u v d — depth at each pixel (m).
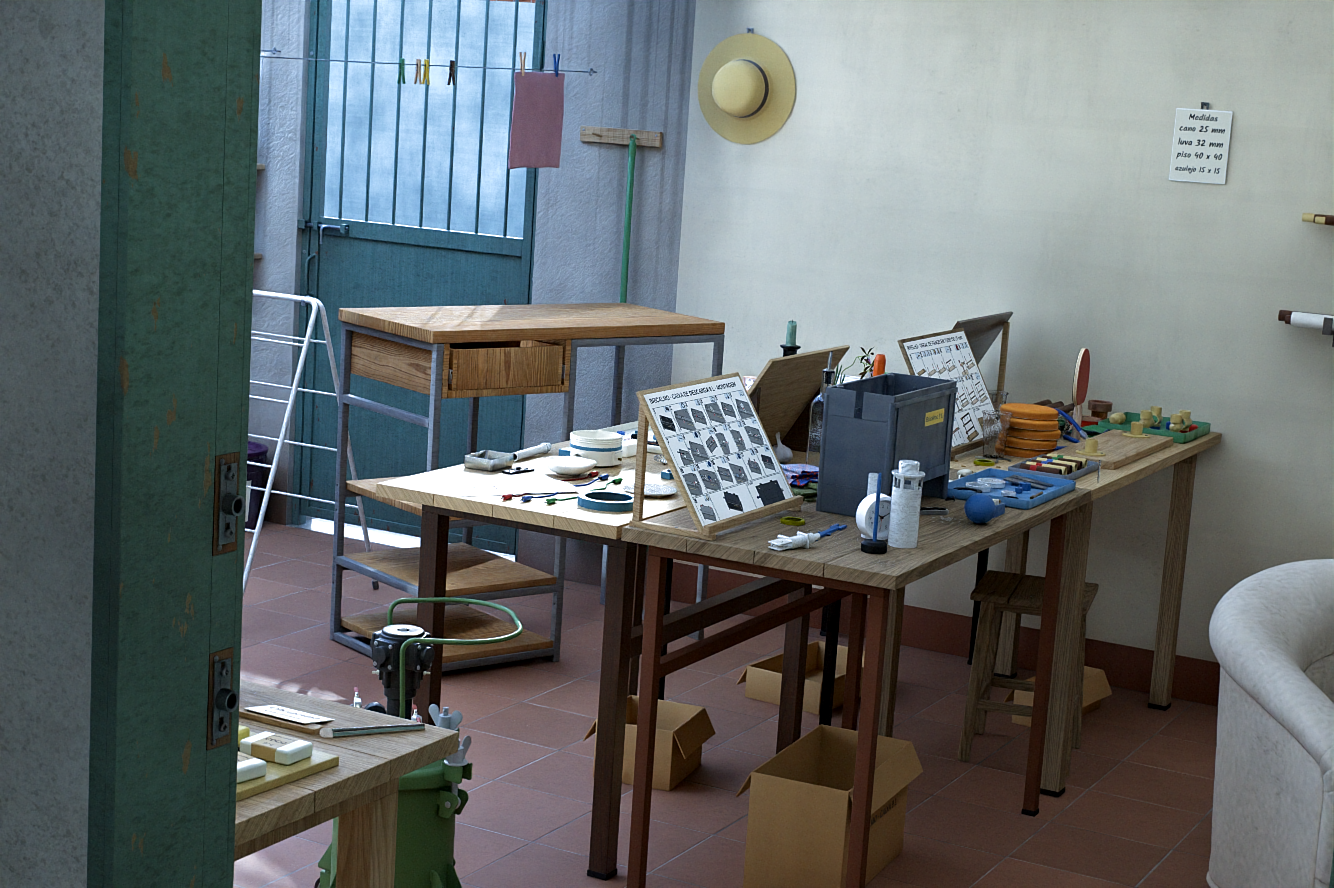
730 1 6.761
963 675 6.433
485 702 5.841
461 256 7.415
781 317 6.805
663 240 6.976
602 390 7.152
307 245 7.706
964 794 5.335
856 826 4.224
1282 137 5.998
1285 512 6.116
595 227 7.092
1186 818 5.265
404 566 6.241
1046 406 6.183
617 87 6.991
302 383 7.790
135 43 1.737
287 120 7.646
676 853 4.799
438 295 7.480
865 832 4.225
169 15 1.768
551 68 7.101
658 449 5.209
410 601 4.333
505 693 5.937
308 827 2.628
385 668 4.149
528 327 6.030
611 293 7.092
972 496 4.605
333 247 7.673
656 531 4.328
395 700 4.188
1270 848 4.388
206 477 1.889
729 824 5.010
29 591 1.861
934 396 4.718
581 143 7.080
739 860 4.782
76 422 1.811
